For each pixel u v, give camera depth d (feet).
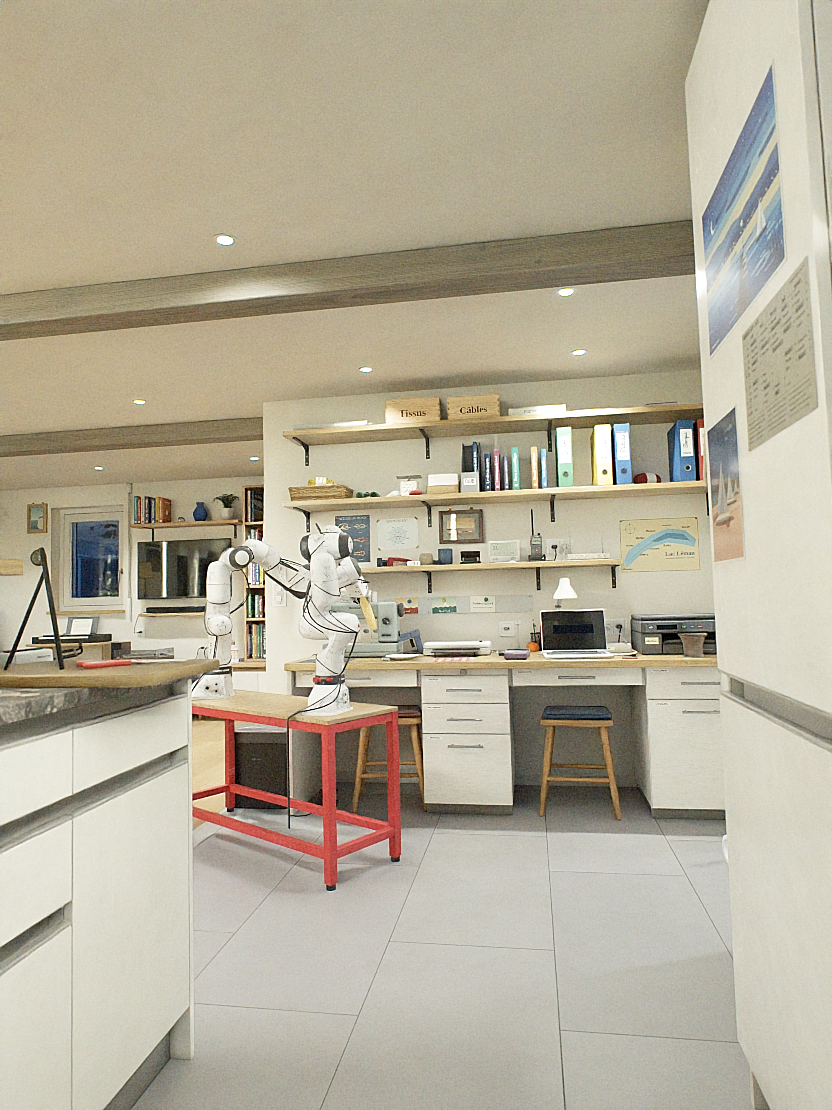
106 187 6.751
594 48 5.182
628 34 5.058
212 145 6.174
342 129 6.010
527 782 12.831
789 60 3.249
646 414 12.178
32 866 3.747
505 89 5.582
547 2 4.766
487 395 12.641
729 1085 4.898
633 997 6.004
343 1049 5.411
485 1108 4.745
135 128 5.924
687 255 7.606
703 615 11.207
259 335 10.625
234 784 11.657
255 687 20.413
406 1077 5.075
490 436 13.374
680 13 4.883
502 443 13.328
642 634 11.251
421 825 10.708
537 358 11.990
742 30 3.887
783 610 3.609
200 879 8.828
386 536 13.582
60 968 3.932
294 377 12.670
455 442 13.479
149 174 6.566
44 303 8.867
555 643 11.709
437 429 12.878
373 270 8.171
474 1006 5.936
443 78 5.446
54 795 3.940
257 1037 5.587
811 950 3.392
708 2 4.796
